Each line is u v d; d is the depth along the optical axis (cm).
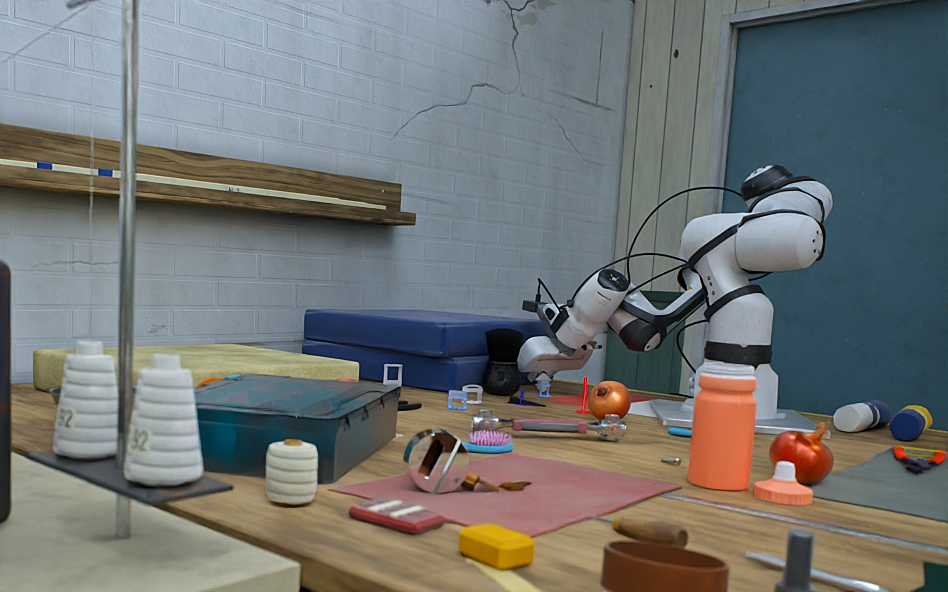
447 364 197.0
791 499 107.6
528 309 208.9
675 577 70.9
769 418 169.0
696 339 335.3
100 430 84.4
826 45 303.6
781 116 315.0
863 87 296.4
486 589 73.6
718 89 324.3
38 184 174.5
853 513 104.9
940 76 281.1
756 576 80.1
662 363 344.1
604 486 112.1
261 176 220.8
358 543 84.6
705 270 171.9
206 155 208.6
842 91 300.9
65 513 90.5
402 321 203.7
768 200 174.9
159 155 199.7
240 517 91.8
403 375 205.9
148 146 197.5
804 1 302.5
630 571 72.8
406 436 142.2
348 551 82.1
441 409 173.0
